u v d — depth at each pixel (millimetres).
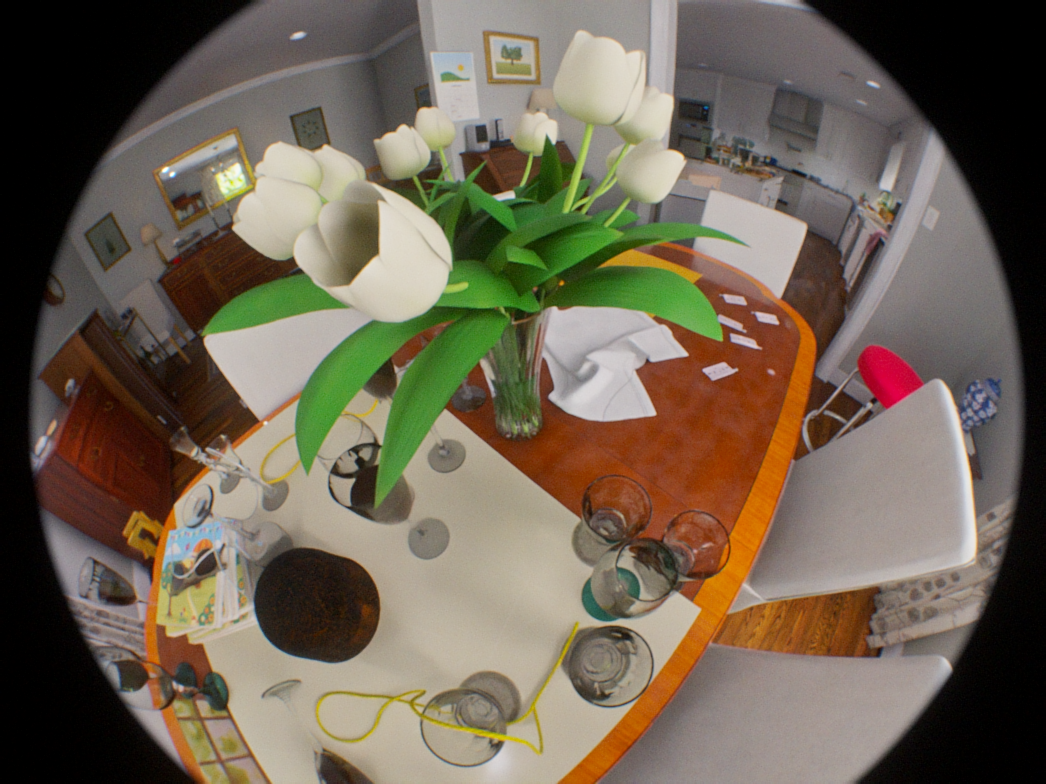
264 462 567
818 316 2145
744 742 247
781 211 4053
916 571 241
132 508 830
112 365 1025
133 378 1192
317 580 325
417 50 1862
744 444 546
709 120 3841
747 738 250
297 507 503
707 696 391
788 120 2989
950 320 770
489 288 238
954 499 211
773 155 3829
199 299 2182
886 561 295
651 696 309
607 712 301
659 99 202
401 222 100
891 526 320
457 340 205
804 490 652
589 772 248
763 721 256
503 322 258
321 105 2215
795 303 2262
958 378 834
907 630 512
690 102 3782
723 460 528
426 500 512
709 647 512
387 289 112
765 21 902
